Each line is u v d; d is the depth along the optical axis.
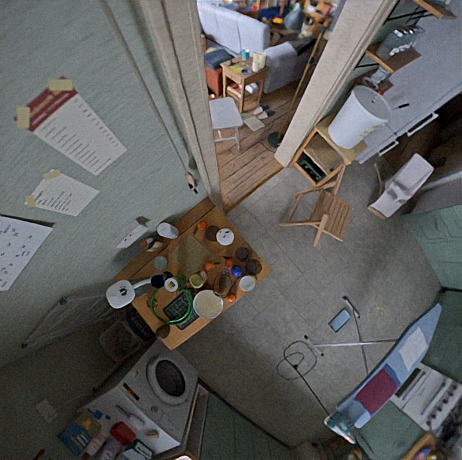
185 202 0.856
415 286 1.665
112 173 0.368
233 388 1.471
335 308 1.625
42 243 0.326
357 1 0.342
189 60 0.242
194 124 0.415
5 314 0.335
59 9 0.078
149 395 0.837
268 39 1.316
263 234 1.730
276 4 2.447
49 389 0.639
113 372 1.177
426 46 0.549
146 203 0.600
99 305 1.134
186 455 0.600
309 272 1.681
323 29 0.631
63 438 0.437
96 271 0.692
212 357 1.528
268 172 1.833
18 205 0.214
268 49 1.349
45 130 0.176
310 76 2.126
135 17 0.137
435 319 0.774
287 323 1.598
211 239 0.958
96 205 0.405
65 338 1.031
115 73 0.191
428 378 0.968
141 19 0.144
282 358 1.536
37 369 0.665
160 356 1.198
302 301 1.635
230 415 1.212
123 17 0.129
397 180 1.494
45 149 0.197
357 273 1.685
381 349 1.540
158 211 0.721
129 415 0.663
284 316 1.609
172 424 0.751
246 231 1.731
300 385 1.480
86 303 0.887
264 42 1.332
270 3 2.504
